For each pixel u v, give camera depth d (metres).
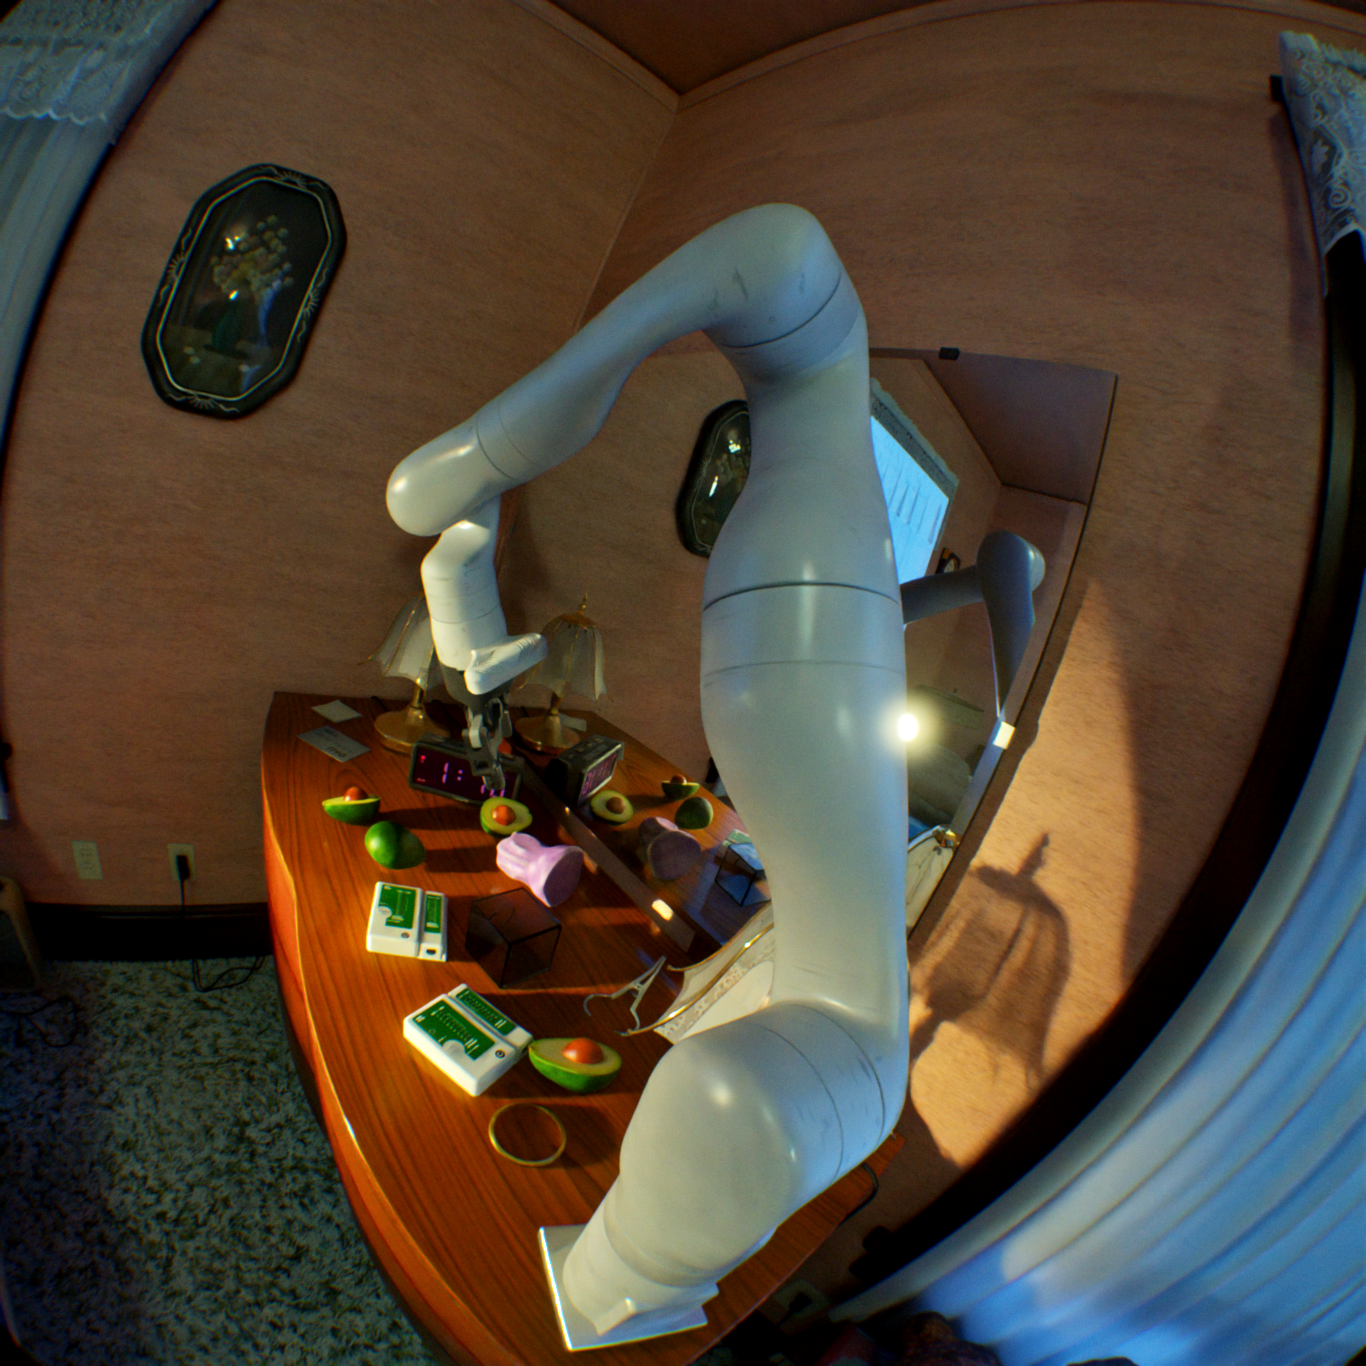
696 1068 0.180
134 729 0.777
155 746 0.820
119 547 0.666
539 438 0.342
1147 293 0.375
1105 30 0.297
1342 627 0.250
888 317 0.604
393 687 1.199
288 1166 0.635
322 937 0.494
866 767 0.197
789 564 0.205
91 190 0.321
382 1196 0.264
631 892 0.847
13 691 0.546
